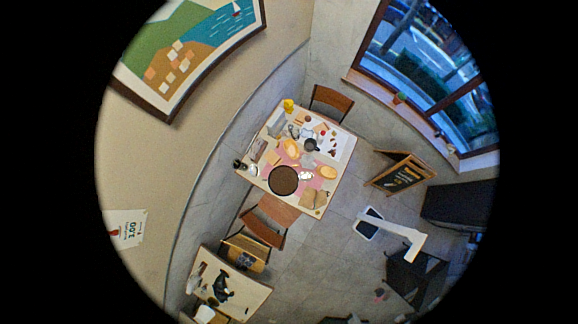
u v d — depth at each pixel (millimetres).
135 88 131
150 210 296
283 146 935
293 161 953
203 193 659
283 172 902
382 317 1083
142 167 238
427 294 479
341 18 553
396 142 1420
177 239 500
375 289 1304
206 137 510
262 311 1181
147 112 202
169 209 408
